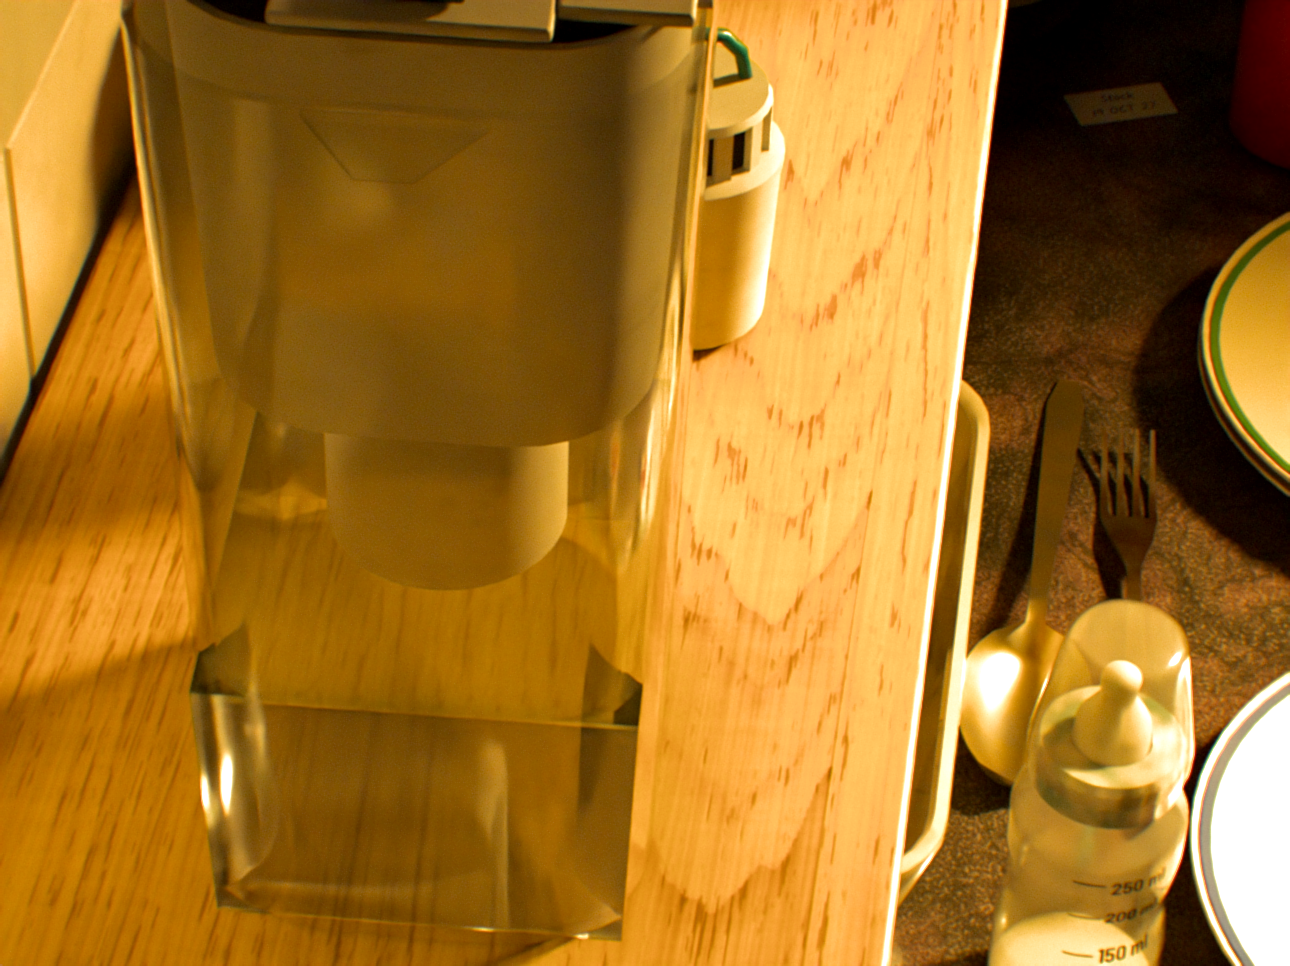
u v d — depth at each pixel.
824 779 0.755
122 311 0.866
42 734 0.759
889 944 0.722
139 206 0.897
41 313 0.848
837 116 0.935
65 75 0.844
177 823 0.741
